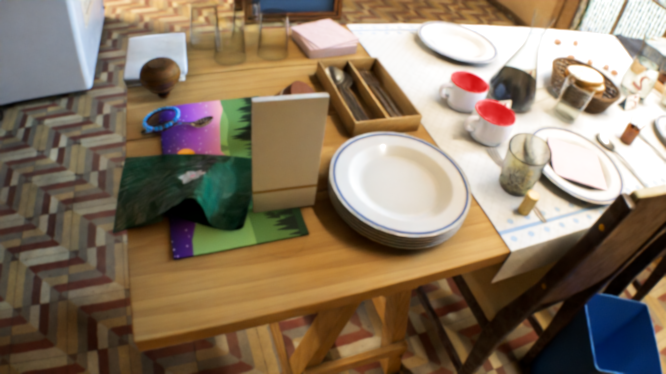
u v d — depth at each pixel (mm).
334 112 888
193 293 570
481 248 689
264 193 648
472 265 676
